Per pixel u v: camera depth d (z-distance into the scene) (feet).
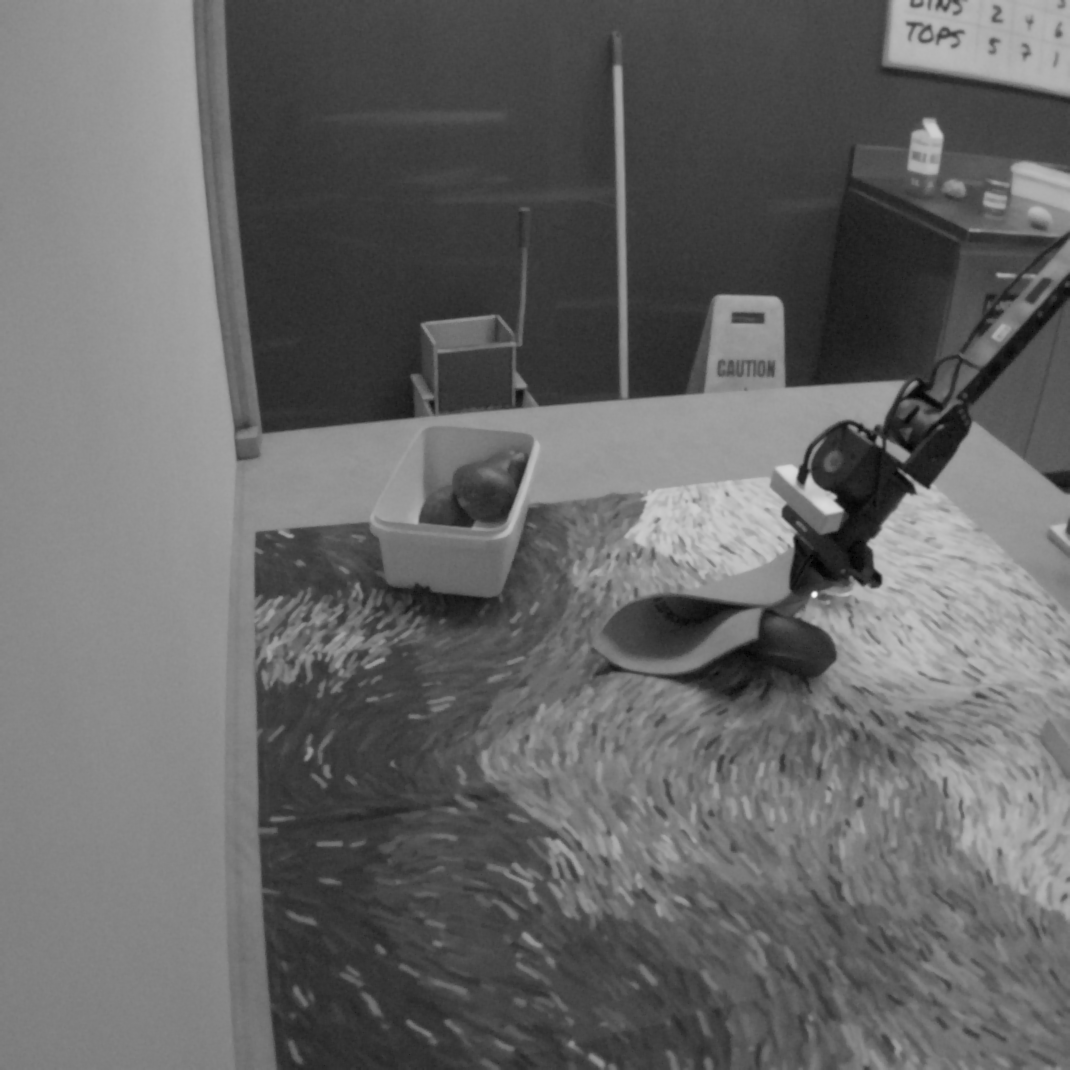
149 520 2.269
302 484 4.581
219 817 2.713
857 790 2.972
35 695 1.225
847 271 9.514
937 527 4.369
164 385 2.685
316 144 7.869
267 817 2.821
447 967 2.410
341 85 7.641
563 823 2.859
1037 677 3.434
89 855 1.344
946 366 8.356
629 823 2.863
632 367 9.871
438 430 4.378
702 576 3.993
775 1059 2.166
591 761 3.083
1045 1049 2.093
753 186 9.087
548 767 3.056
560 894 2.631
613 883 2.667
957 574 4.036
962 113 9.125
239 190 7.906
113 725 1.649
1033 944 2.407
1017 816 2.843
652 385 10.047
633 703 3.327
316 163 7.961
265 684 3.354
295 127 7.738
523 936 2.505
